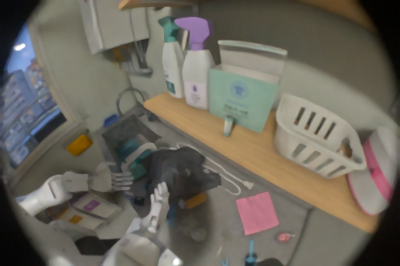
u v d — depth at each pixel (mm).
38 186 437
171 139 794
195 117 307
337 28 98
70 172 287
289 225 364
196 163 582
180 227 419
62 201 234
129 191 500
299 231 328
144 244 154
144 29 436
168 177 438
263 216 416
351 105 154
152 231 190
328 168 134
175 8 313
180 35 381
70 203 600
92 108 786
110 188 383
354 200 98
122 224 995
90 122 811
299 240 297
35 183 411
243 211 445
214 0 229
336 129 179
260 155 214
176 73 323
